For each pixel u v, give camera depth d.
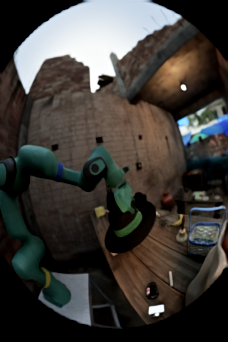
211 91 1.096
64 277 0.232
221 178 1.268
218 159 1.386
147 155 1.912
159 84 1.535
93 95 1.522
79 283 0.224
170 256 0.259
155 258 0.294
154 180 1.922
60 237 0.932
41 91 0.988
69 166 1.203
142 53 1.069
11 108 0.348
